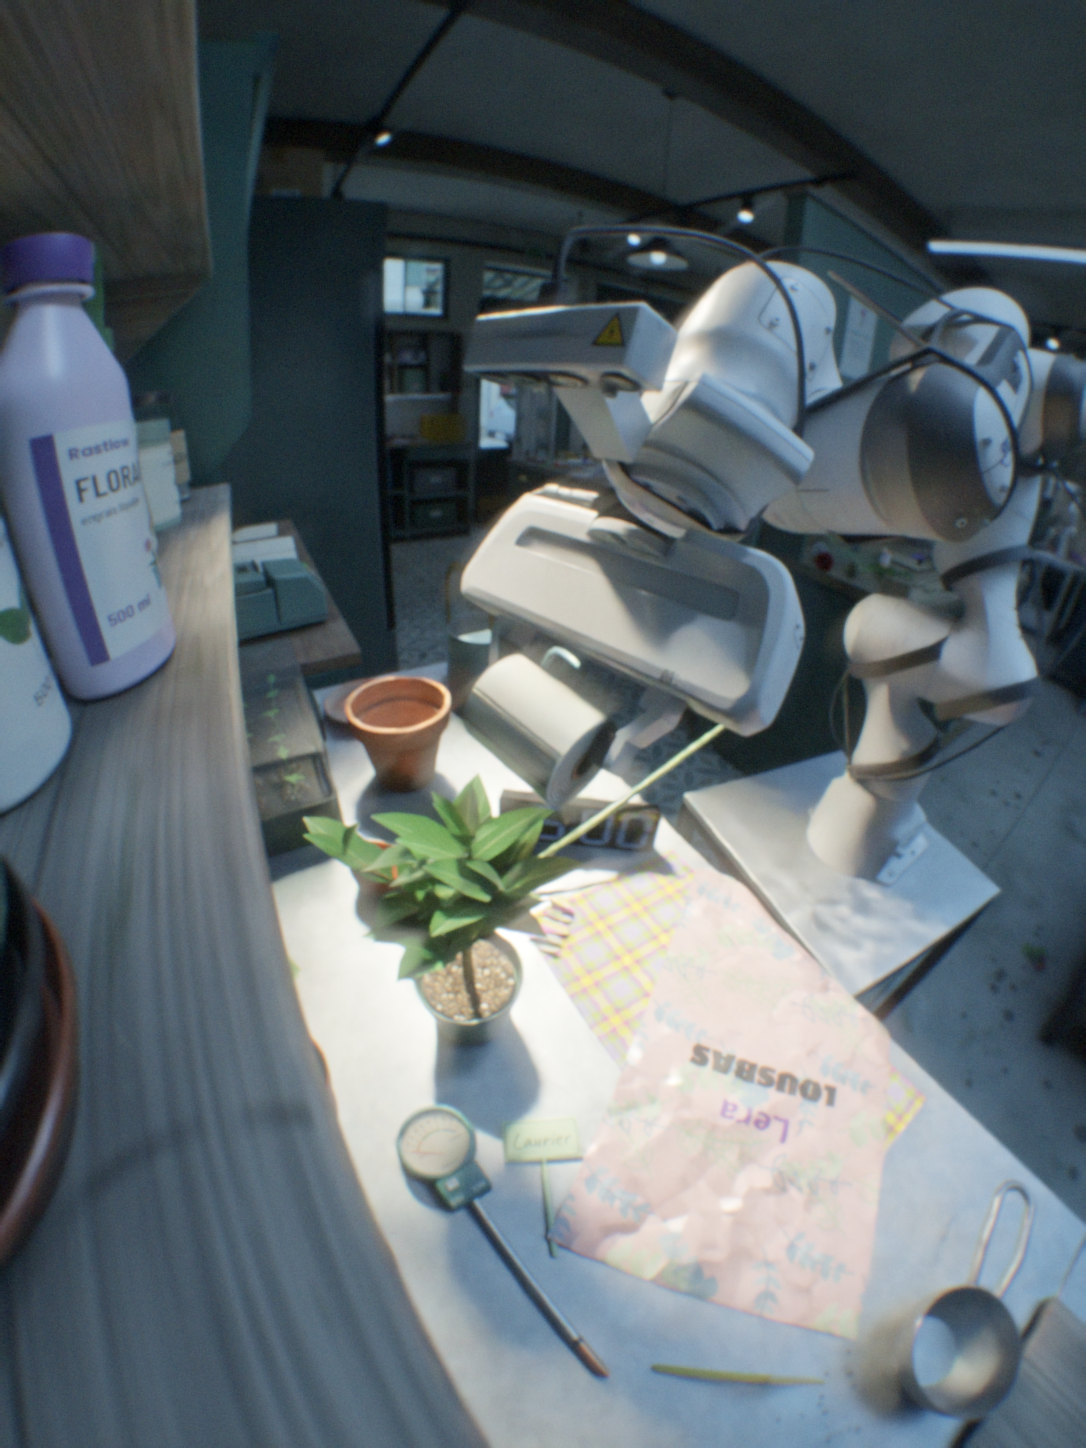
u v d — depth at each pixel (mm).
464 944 276
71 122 128
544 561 293
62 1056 61
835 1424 152
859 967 573
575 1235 278
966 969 1312
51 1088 67
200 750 167
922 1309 185
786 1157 323
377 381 1725
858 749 680
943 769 2214
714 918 535
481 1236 276
